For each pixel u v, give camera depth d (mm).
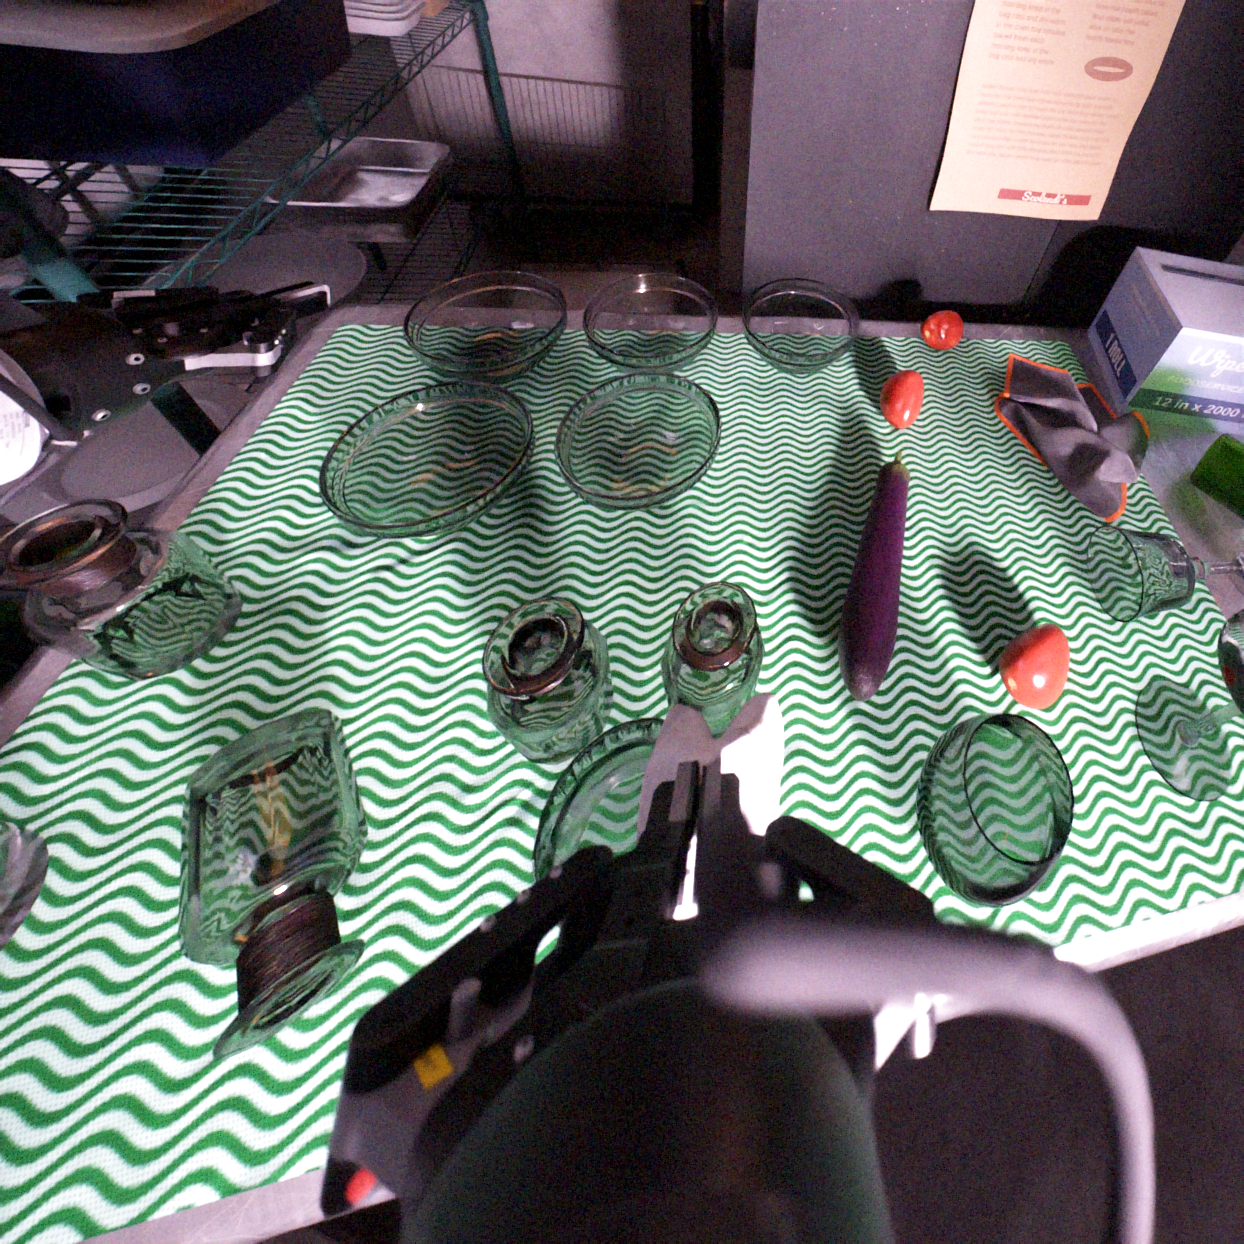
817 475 591
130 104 676
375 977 304
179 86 687
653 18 1709
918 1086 848
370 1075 109
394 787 358
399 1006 116
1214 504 671
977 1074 867
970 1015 910
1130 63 699
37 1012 276
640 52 1760
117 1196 248
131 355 323
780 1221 70
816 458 606
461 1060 115
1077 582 559
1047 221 849
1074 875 393
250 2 748
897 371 730
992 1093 856
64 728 349
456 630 427
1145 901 390
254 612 410
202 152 736
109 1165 252
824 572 516
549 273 1699
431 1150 96
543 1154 76
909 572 532
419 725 383
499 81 1552
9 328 292
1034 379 766
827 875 154
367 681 394
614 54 1747
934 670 473
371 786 357
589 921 151
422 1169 94
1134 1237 63
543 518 502
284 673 389
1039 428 667
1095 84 706
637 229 2292
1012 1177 805
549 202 1987
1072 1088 875
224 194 1929
